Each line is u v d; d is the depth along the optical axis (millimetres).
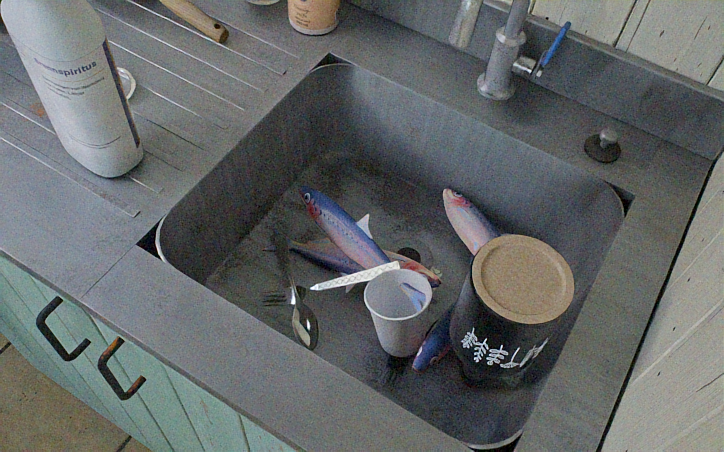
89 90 646
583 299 714
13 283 858
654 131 841
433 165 940
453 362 832
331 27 920
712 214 688
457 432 781
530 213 901
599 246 817
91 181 754
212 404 722
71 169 762
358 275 827
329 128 975
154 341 647
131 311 664
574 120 855
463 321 651
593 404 636
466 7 584
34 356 1315
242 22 928
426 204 972
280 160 913
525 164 848
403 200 974
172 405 861
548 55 794
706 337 483
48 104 692
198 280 855
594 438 617
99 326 754
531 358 666
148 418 1065
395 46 918
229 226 868
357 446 600
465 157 896
